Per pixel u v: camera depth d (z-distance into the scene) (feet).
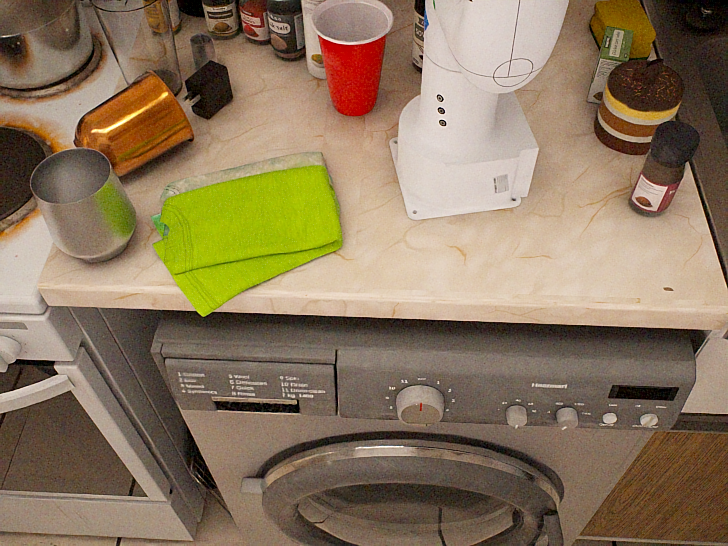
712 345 2.636
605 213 2.632
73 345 2.836
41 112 3.125
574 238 2.563
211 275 2.439
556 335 2.610
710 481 3.696
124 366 3.384
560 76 3.103
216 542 4.891
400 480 3.009
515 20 1.722
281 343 2.604
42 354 2.814
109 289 2.463
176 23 3.274
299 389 2.676
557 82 3.079
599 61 2.838
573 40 3.254
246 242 2.462
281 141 2.880
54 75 3.153
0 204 2.757
